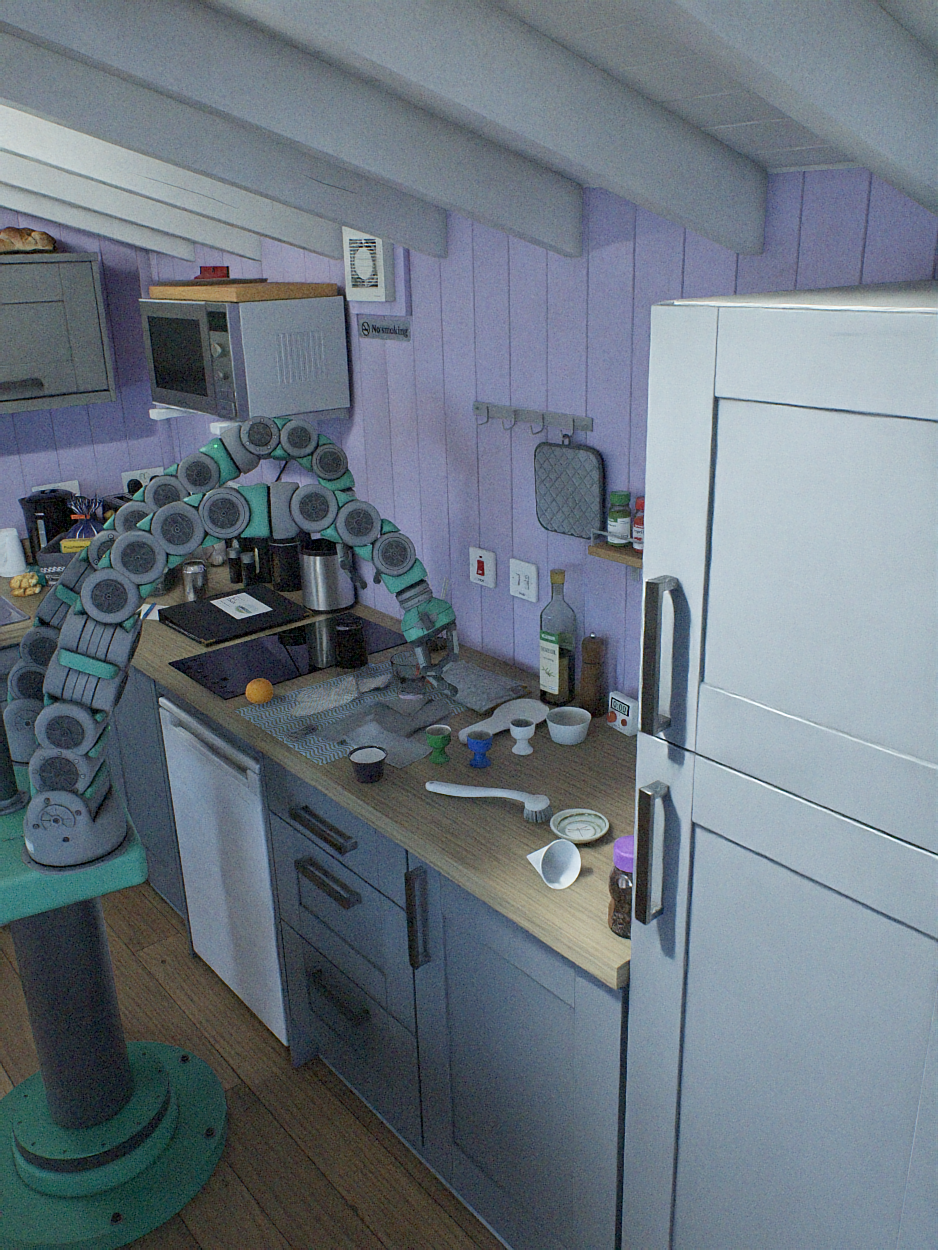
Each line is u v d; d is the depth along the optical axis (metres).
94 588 1.619
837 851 1.103
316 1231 2.048
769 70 0.964
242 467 2.043
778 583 1.087
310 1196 2.124
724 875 1.247
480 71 1.232
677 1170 1.453
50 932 1.966
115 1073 2.139
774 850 1.169
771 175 1.619
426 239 2.196
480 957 1.716
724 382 1.069
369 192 2.081
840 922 1.131
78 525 2.990
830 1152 1.224
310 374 2.531
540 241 1.887
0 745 1.879
